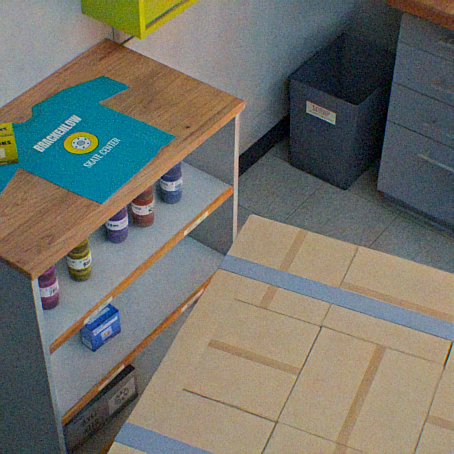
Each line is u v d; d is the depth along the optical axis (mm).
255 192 3781
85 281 2549
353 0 4002
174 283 2930
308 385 2034
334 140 3661
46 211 2319
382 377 2050
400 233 3634
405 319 2158
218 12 3244
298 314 2168
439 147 3366
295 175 3852
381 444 1936
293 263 2275
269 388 2028
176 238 2665
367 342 2115
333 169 3755
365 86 3896
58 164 2431
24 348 2427
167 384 2030
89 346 2745
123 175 2404
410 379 2047
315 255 2294
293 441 1938
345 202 3747
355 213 3706
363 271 2260
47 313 2472
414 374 2056
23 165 2429
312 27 3818
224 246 2987
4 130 2383
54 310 2479
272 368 2063
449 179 3416
